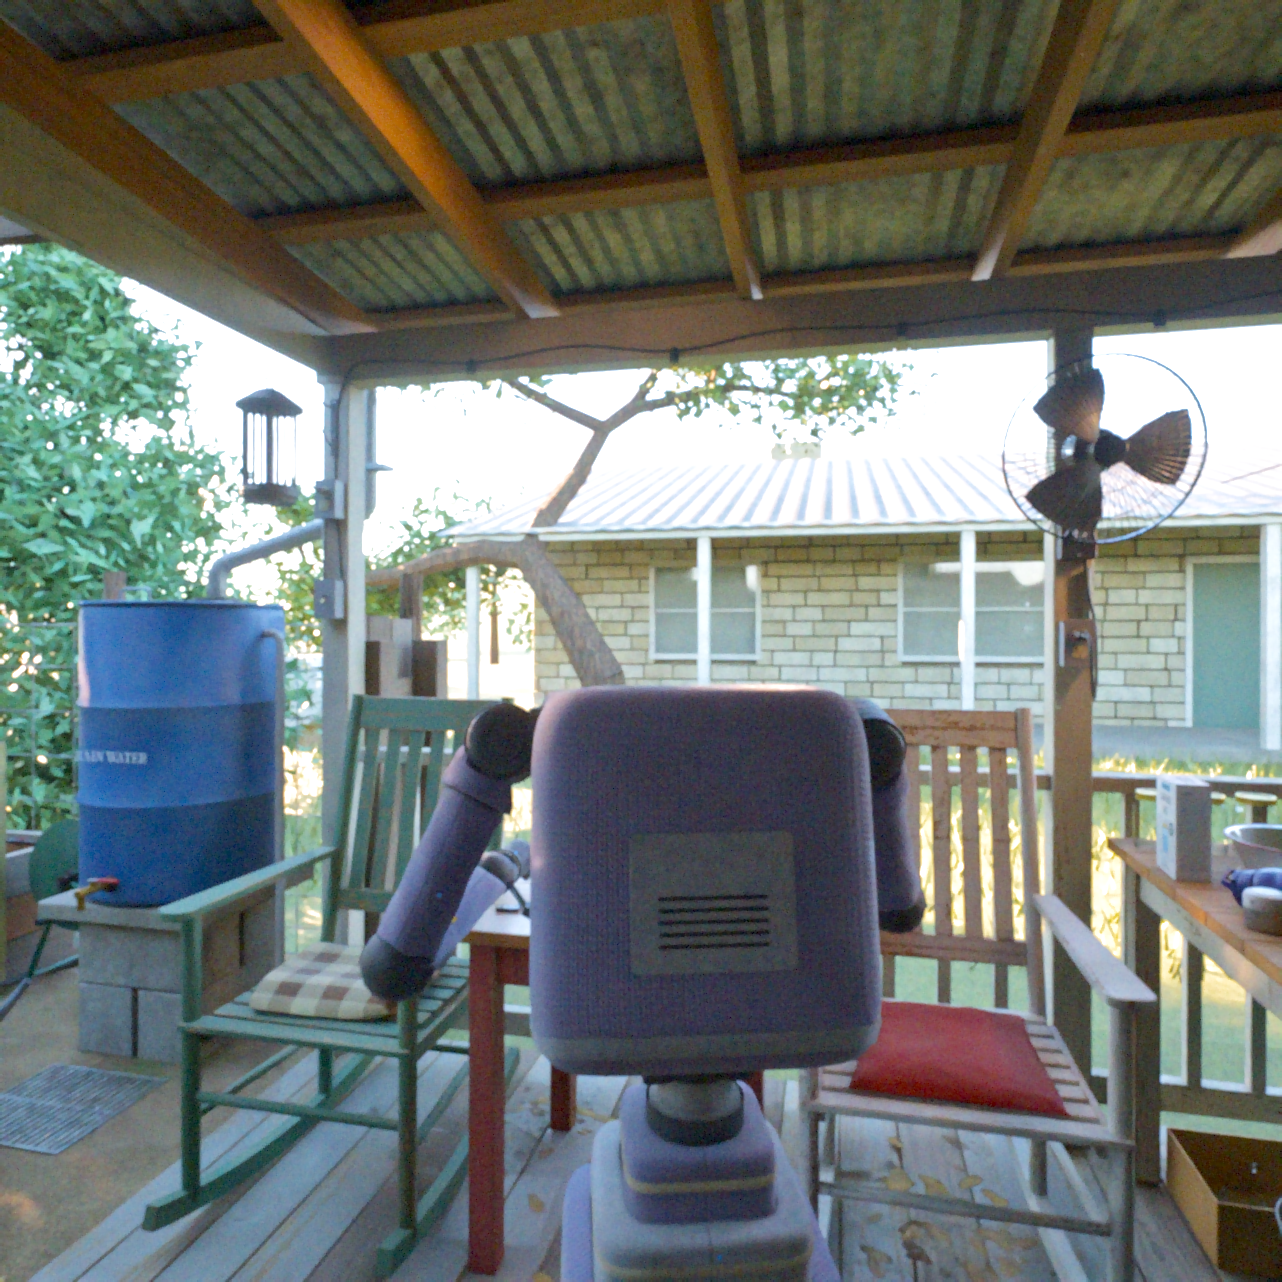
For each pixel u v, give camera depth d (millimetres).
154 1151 1990
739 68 1619
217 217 1990
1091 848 2000
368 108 1507
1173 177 1931
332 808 2453
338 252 2339
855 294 2119
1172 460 1784
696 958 934
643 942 932
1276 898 1338
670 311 2226
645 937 933
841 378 9761
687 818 962
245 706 2479
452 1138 2043
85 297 5567
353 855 2202
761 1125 1071
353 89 1460
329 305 2432
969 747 1932
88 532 5126
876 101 1698
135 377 5632
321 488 2368
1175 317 1958
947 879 1879
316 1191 1848
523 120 1782
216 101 1741
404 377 2402
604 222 2164
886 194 2029
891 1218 1767
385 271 2433
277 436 2115
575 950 930
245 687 2484
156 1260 1645
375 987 1048
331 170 1971
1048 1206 1735
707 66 1389
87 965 2460
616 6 1428
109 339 5377
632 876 944
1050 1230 1670
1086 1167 1937
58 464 5179
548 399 9571
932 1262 1643
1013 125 1752
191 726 2376
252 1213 1778
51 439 5314
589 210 2040
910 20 1500
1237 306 1929
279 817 2530
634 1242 964
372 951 1059
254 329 2116
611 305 2533
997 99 1701
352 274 2466
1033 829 1852
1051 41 1463
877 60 1589
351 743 2262
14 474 5027
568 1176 1901
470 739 1106
